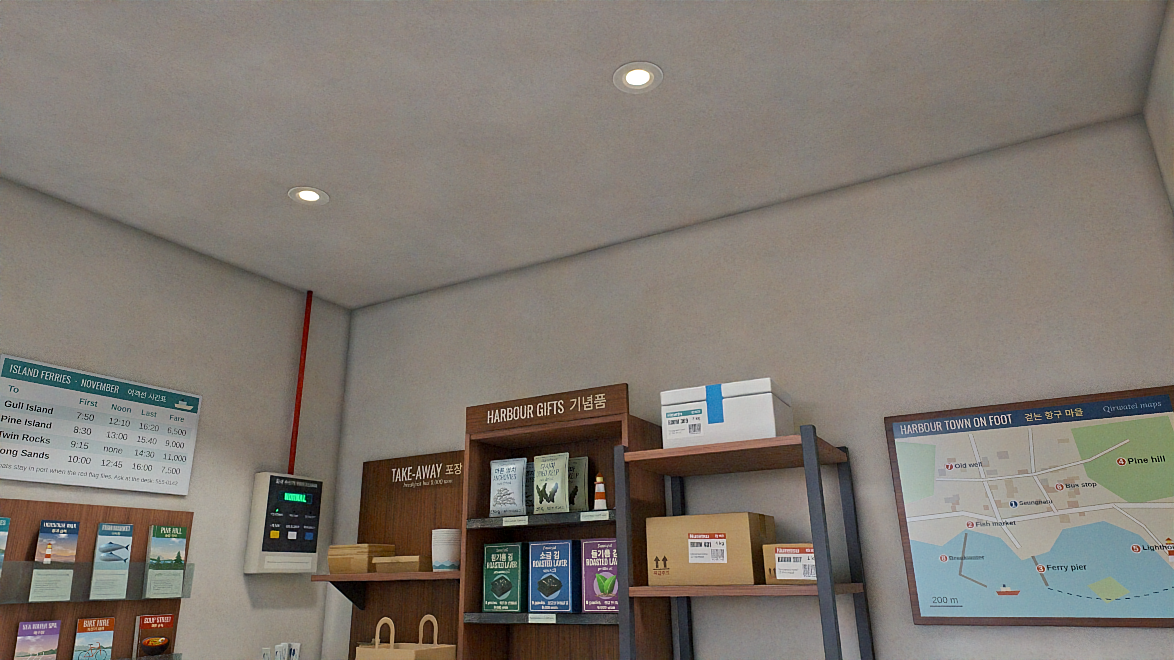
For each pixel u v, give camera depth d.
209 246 2.608
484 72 1.743
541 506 2.299
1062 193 1.983
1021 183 2.040
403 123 1.931
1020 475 1.837
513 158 2.100
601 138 2.012
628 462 1.978
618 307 2.572
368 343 3.134
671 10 1.564
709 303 2.406
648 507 2.183
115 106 1.843
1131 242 1.875
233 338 2.714
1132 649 1.664
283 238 2.558
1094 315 1.872
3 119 1.886
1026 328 1.939
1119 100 1.889
